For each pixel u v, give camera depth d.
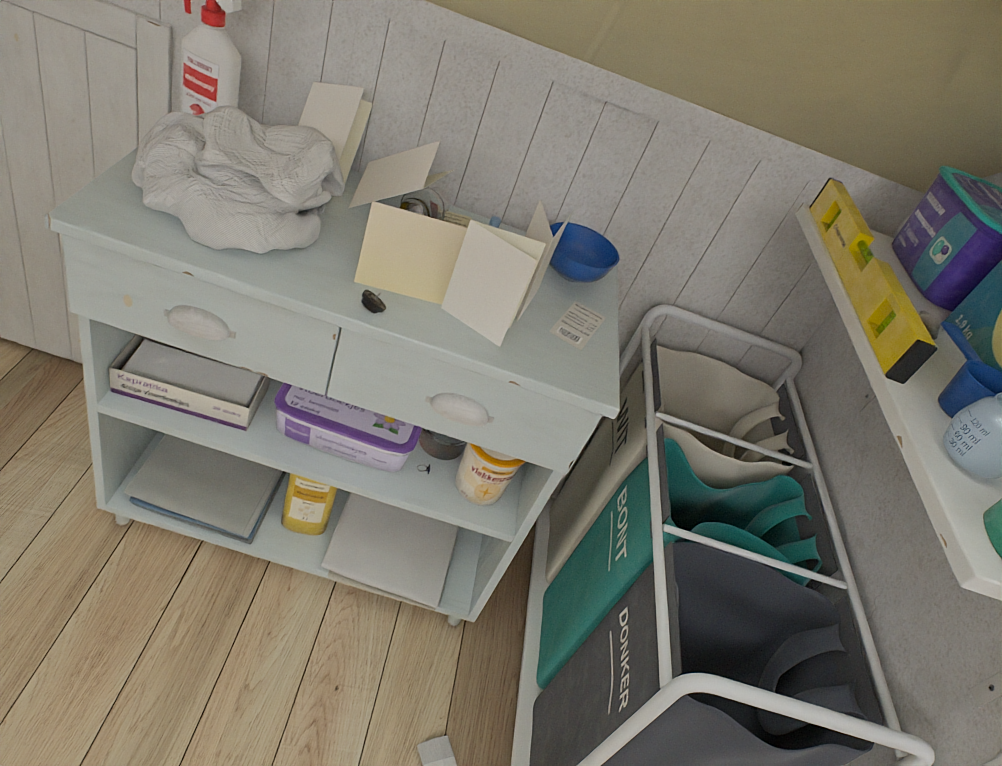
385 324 0.950
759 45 0.893
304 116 1.172
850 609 1.014
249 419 1.215
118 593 1.328
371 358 0.990
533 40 1.079
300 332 0.978
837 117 1.002
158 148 0.934
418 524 1.503
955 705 0.799
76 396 1.616
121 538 1.408
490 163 1.228
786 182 1.175
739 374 1.356
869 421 1.108
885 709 0.854
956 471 0.629
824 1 0.771
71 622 1.266
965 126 0.918
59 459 1.489
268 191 0.947
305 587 1.452
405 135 1.217
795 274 1.280
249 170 0.924
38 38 1.183
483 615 1.531
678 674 0.807
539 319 1.069
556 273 1.182
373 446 1.195
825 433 1.213
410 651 1.421
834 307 1.312
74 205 0.932
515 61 1.100
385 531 1.466
